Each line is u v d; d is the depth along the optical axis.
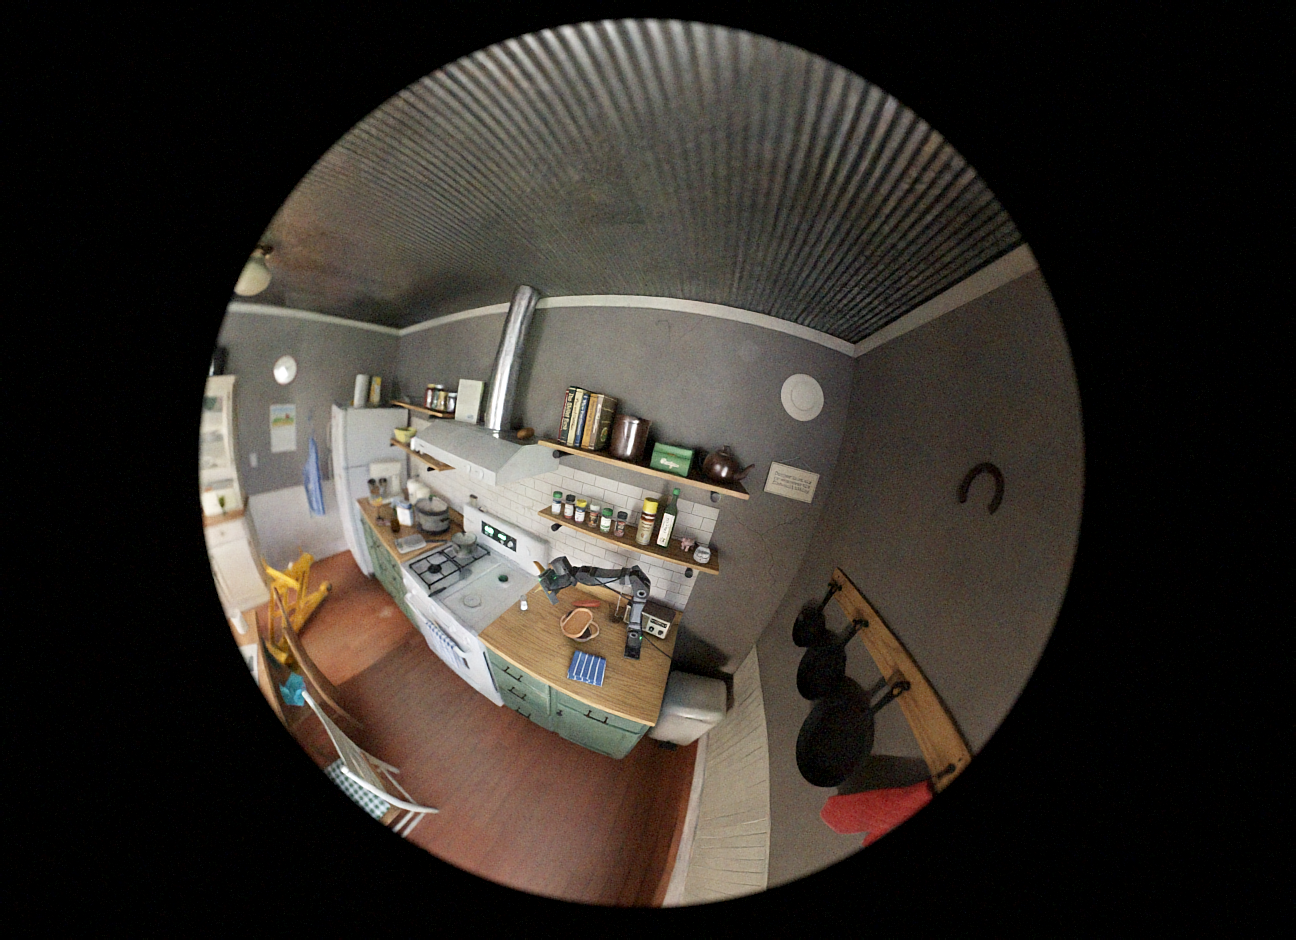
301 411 0.780
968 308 0.167
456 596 0.945
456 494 1.535
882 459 0.581
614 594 1.236
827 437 0.898
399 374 1.694
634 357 1.076
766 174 0.239
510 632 0.850
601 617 1.118
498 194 0.351
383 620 1.039
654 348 1.048
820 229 0.327
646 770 0.727
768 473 0.975
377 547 1.013
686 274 0.763
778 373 0.924
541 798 0.421
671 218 0.470
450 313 1.345
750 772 0.422
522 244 0.632
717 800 0.401
